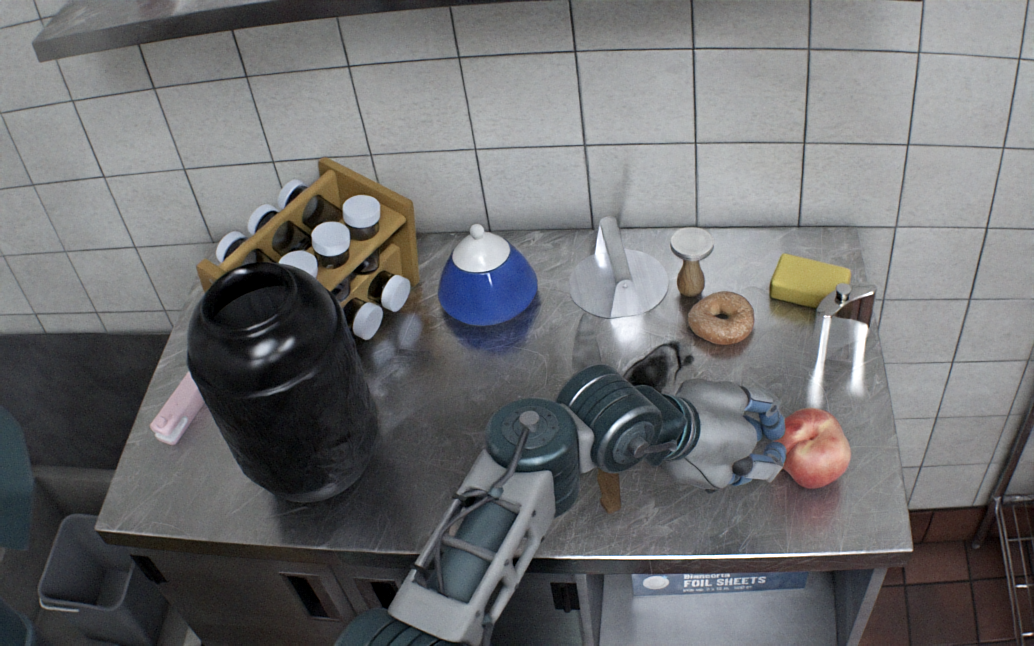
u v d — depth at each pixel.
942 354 1.609
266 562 1.249
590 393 0.820
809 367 1.254
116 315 1.753
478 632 0.721
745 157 1.370
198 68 1.345
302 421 1.050
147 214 1.561
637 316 1.355
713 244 1.299
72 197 1.547
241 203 1.527
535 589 1.218
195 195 1.523
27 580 2.071
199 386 1.037
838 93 1.272
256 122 1.409
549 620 1.278
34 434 2.075
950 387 1.666
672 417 0.858
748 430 0.909
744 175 1.393
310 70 1.338
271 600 1.330
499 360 1.330
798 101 1.291
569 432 0.781
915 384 1.670
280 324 1.005
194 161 1.472
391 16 1.263
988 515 1.897
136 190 1.525
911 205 1.391
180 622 2.064
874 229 1.434
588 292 1.395
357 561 1.164
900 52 1.213
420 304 1.423
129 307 1.733
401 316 1.411
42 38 1.039
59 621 2.084
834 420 1.103
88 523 2.042
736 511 1.120
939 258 1.457
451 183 1.461
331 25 1.280
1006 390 1.657
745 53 1.248
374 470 1.227
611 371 0.843
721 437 0.897
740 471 0.922
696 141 1.365
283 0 0.987
